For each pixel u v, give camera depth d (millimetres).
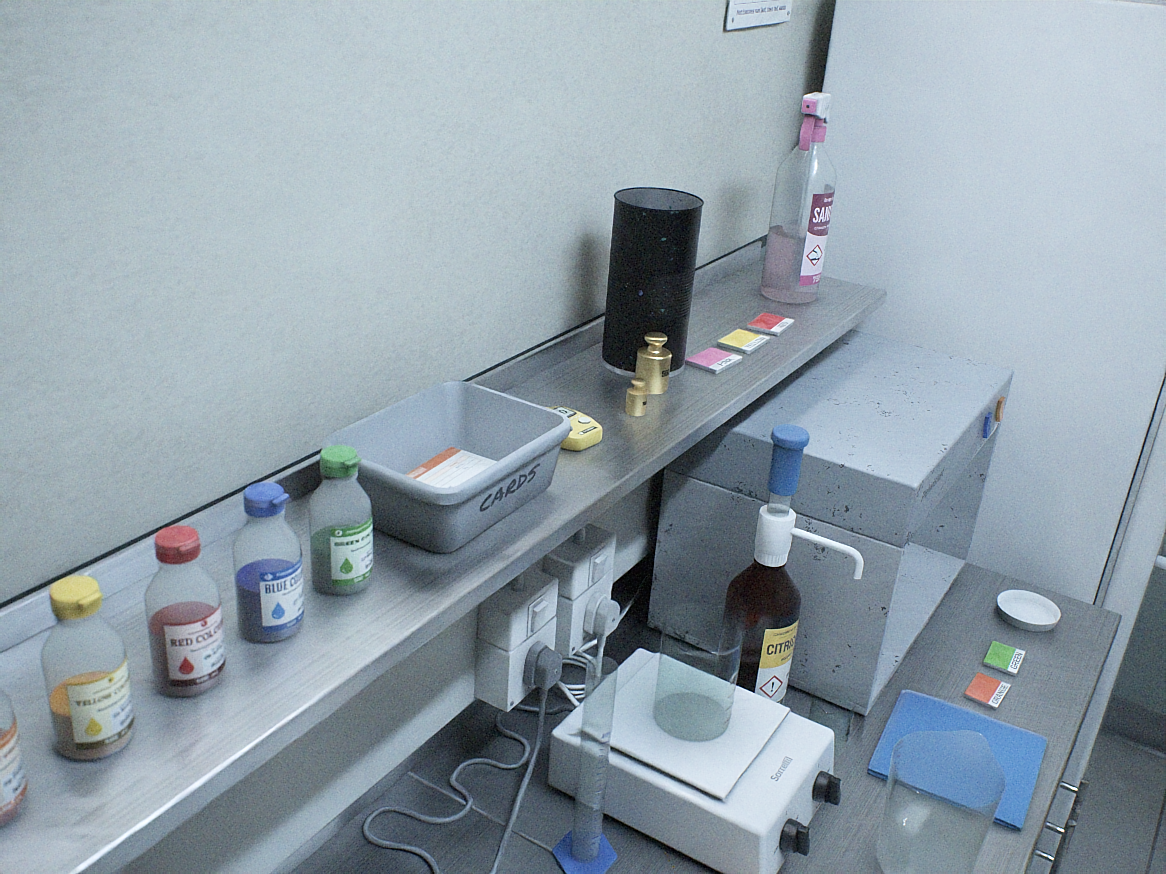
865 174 1779
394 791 1295
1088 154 1601
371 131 1013
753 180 1760
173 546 736
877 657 1419
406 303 1125
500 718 1420
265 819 1020
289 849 1065
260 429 1002
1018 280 1709
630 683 1339
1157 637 2712
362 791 1144
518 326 1310
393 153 1046
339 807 1116
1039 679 1569
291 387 1020
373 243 1058
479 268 1212
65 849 654
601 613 1352
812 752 1271
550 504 1054
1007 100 1634
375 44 986
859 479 1350
